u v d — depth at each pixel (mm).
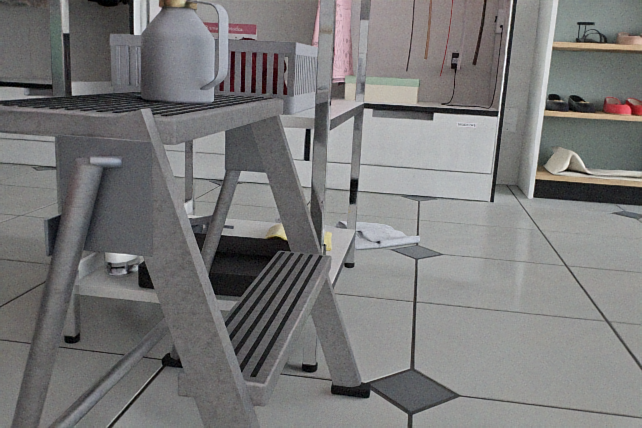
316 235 945
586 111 2575
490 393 1004
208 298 517
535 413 951
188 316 519
